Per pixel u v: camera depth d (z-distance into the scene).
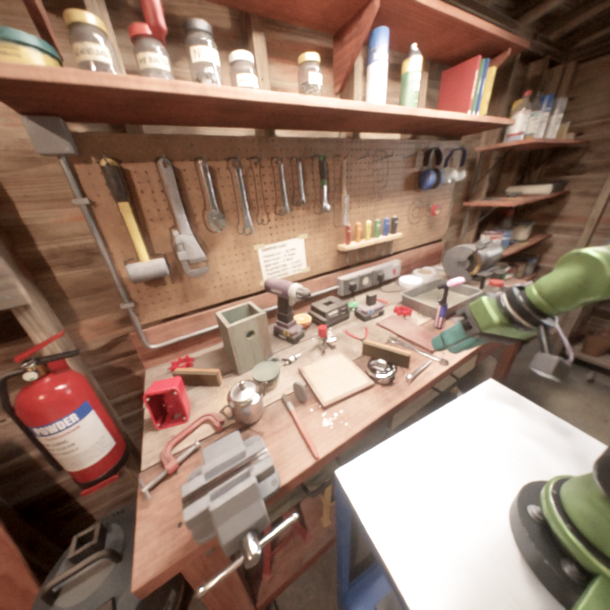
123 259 0.680
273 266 0.936
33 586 0.721
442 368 0.706
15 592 0.703
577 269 0.268
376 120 0.791
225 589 0.580
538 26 1.414
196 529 0.399
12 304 0.597
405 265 1.387
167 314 0.793
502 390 0.634
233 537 0.344
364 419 0.575
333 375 0.697
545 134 1.424
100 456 0.702
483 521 0.399
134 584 0.357
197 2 0.662
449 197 1.377
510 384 1.694
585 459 0.470
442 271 1.380
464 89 0.978
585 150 1.667
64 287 0.726
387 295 1.192
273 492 0.441
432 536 0.388
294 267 0.989
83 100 0.450
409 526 0.401
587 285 0.261
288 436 0.552
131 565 0.691
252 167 0.773
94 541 0.683
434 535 0.388
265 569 0.764
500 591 0.331
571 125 1.690
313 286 1.082
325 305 0.987
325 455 0.507
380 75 0.750
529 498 0.387
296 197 0.888
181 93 0.463
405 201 1.198
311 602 0.877
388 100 1.083
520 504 0.381
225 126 0.700
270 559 0.762
